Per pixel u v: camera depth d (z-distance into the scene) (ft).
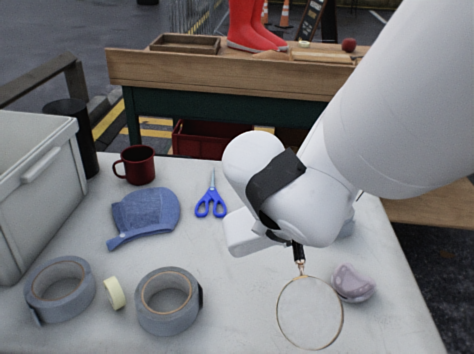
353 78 0.604
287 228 1.094
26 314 1.964
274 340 1.893
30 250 2.217
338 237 2.557
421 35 0.404
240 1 5.150
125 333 1.894
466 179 6.068
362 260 2.394
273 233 1.570
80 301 1.947
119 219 2.571
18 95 6.964
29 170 2.076
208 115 4.504
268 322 1.981
